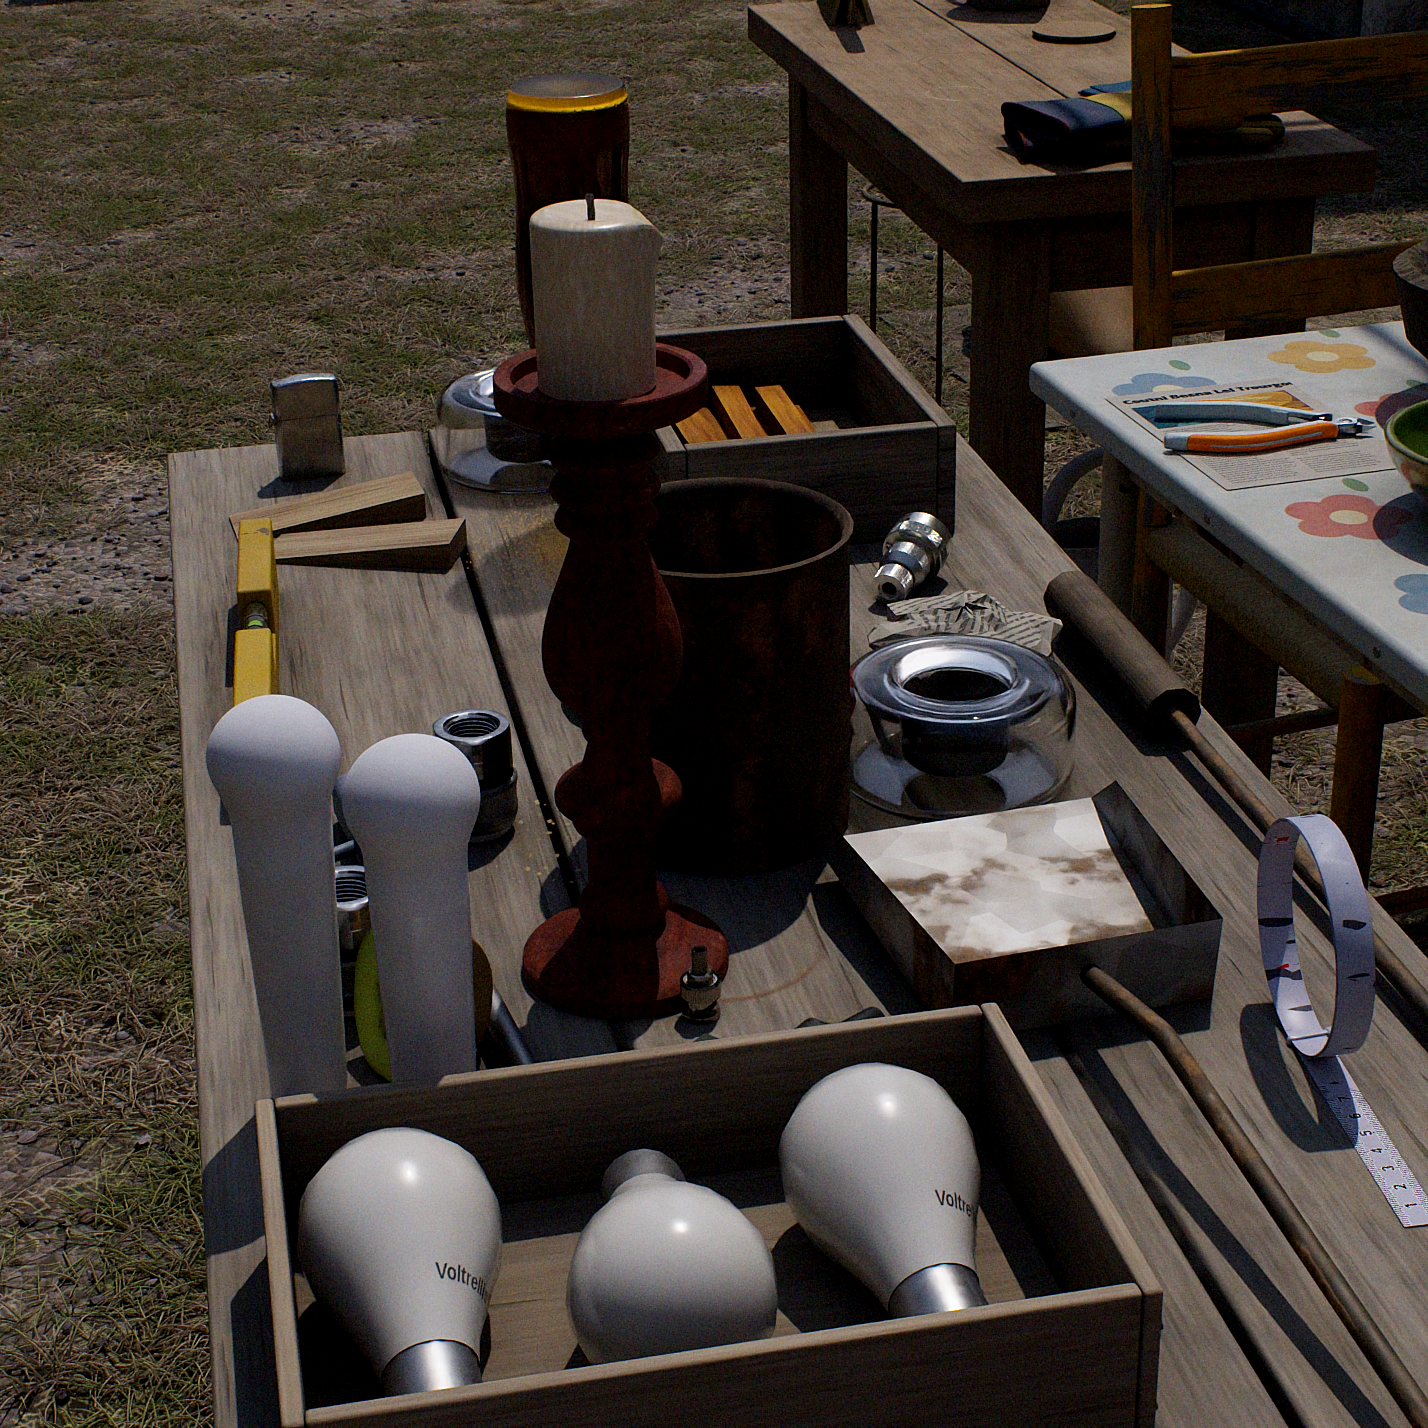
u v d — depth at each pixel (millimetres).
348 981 915
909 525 1259
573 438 856
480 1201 739
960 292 4418
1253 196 2379
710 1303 696
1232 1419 724
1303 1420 725
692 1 6927
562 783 918
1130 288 3980
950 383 3982
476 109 5785
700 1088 807
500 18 6822
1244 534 1466
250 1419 734
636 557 874
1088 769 1088
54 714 2983
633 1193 724
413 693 1173
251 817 815
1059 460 3656
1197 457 1568
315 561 1315
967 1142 762
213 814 1071
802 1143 760
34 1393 1925
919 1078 770
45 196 5210
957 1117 766
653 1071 801
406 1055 821
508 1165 805
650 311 840
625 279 826
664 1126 810
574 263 821
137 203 5132
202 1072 896
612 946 931
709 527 1054
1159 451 1582
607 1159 811
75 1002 2418
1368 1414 725
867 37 2916
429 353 4206
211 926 987
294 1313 695
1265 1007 917
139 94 6035
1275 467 1549
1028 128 2391
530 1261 783
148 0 7191
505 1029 887
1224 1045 896
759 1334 706
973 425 2506
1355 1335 727
